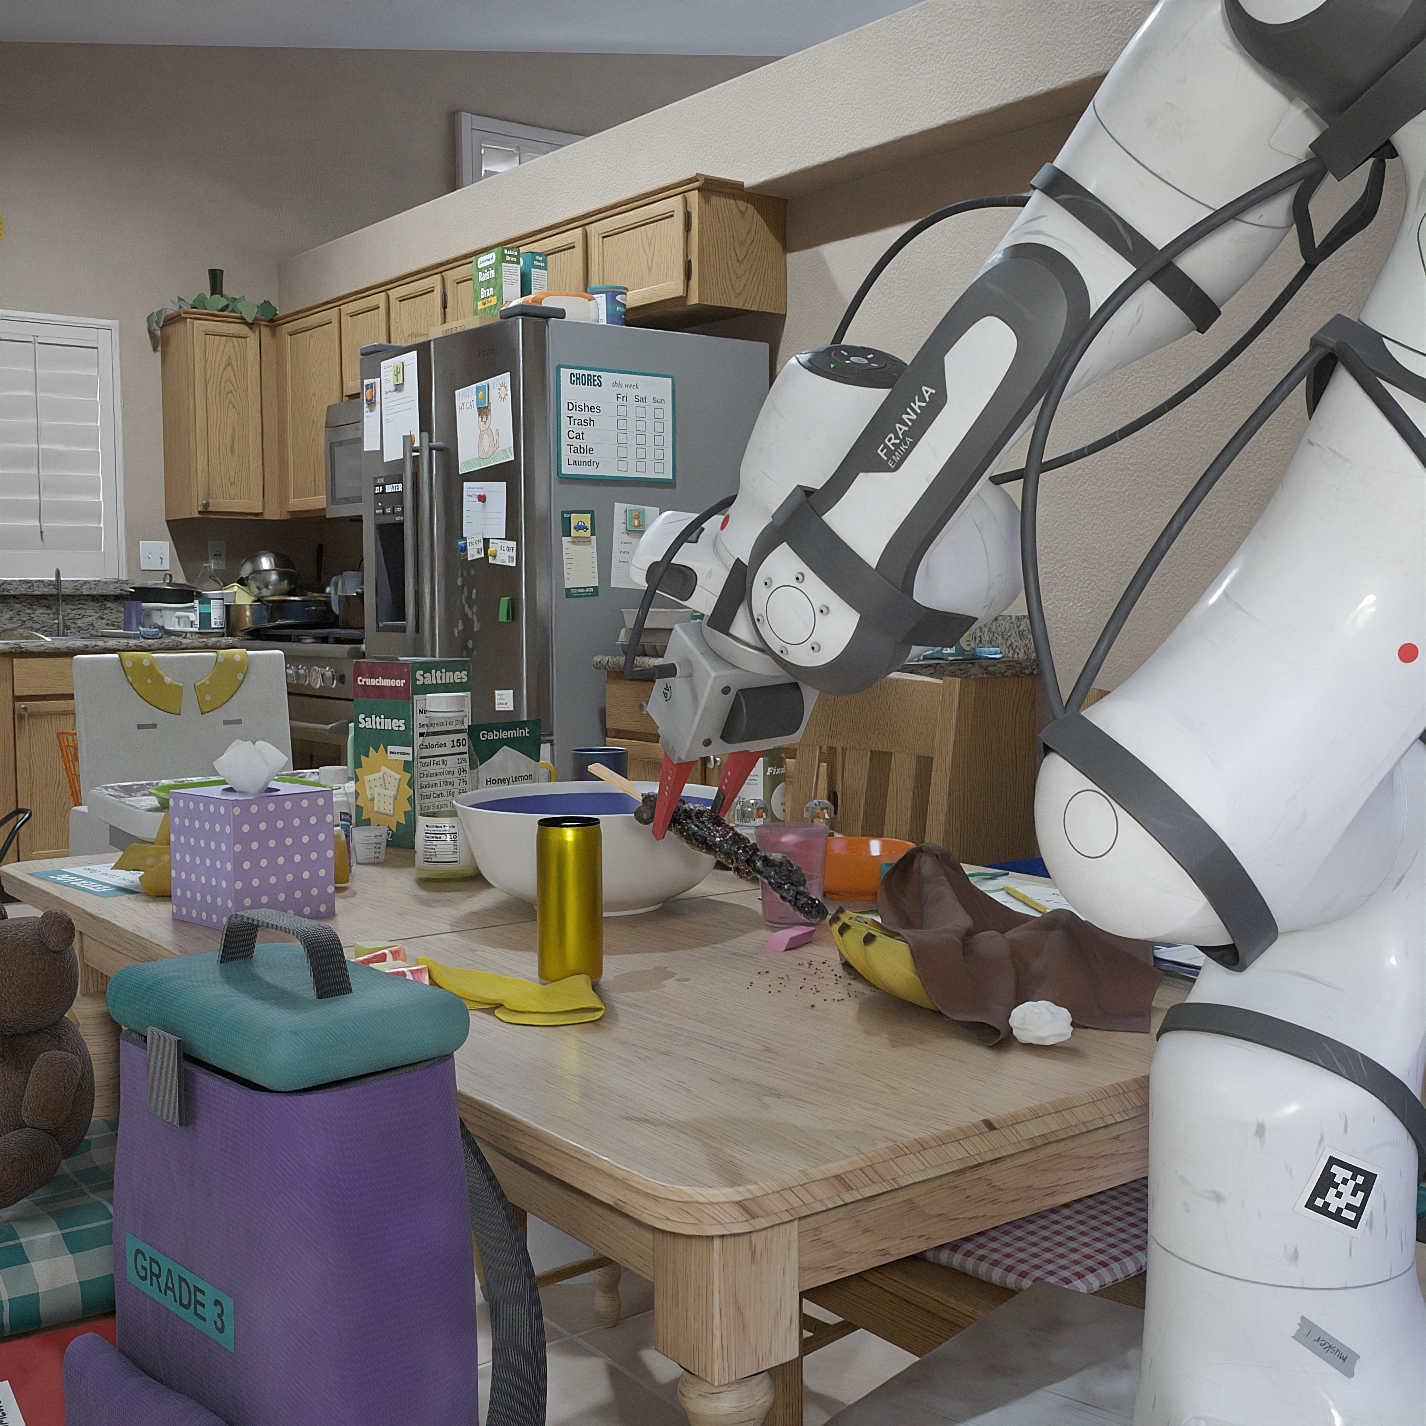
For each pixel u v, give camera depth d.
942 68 3.823
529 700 4.153
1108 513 3.705
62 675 5.810
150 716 2.662
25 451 6.268
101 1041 1.948
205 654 2.727
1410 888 0.690
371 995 0.945
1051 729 0.649
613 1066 1.116
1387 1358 0.673
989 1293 1.444
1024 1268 1.419
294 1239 0.882
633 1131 0.981
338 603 6.441
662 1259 1.000
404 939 1.536
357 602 5.968
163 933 1.565
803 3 7.363
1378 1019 0.688
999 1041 1.159
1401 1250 0.686
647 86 7.919
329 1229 0.886
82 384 6.384
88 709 2.605
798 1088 1.064
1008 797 3.854
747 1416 0.982
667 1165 0.922
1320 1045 0.678
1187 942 0.655
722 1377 0.965
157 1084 0.944
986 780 3.807
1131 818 0.623
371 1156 0.903
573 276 4.812
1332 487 0.630
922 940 1.240
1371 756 0.626
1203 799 0.614
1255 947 0.647
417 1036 0.925
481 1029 1.213
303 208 6.915
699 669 1.020
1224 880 0.616
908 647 0.859
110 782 2.615
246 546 6.839
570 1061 1.128
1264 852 0.622
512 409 4.121
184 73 6.591
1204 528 3.506
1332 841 0.635
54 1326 1.388
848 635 0.839
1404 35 0.578
